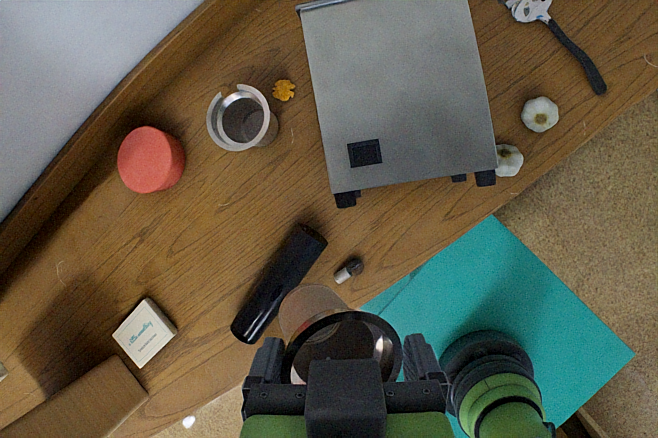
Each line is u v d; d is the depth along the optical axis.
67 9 0.307
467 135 0.341
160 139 0.492
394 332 0.232
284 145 0.516
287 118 0.510
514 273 0.618
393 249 0.516
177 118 0.531
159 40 0.439
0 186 0.447
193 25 0.437
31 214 0.535
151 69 0.459
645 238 1.276
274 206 0.530
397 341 0.235
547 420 0.645
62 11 0.305
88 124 0.467
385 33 0.334
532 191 1.318
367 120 0.350
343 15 0.335
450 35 0.326
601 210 1.288
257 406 0.163
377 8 0.330
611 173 1.264
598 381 0.622
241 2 0.458
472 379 0.536
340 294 0.535
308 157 0.514
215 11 0.440
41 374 0.644
